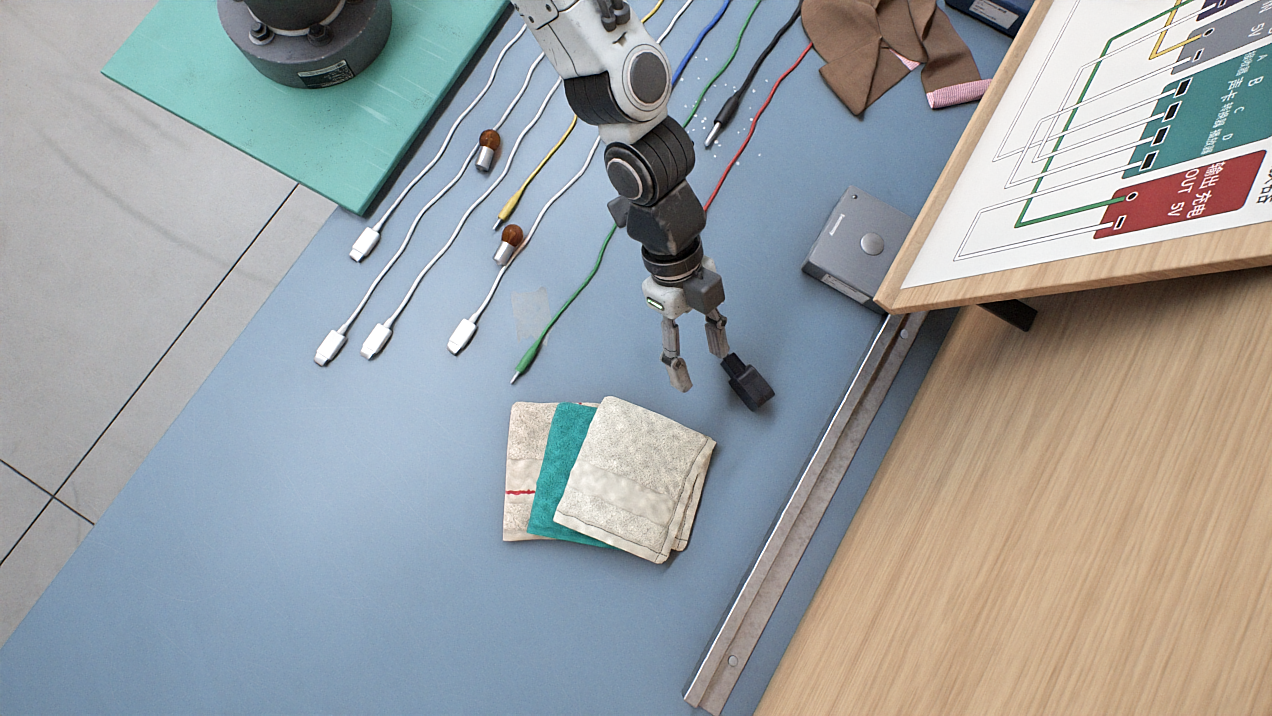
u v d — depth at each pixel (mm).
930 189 741
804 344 700
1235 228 325
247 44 691
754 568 629
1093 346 427
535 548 650
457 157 738
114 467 1433
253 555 643
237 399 675
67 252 1536
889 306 553
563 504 618
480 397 681
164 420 1457
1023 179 498
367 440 669
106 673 618
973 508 455
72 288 1517
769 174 741
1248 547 252
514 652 629
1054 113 514
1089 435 380
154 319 1506
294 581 639
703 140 749
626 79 385
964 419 547
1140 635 274
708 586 645
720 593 644
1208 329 337
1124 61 476
